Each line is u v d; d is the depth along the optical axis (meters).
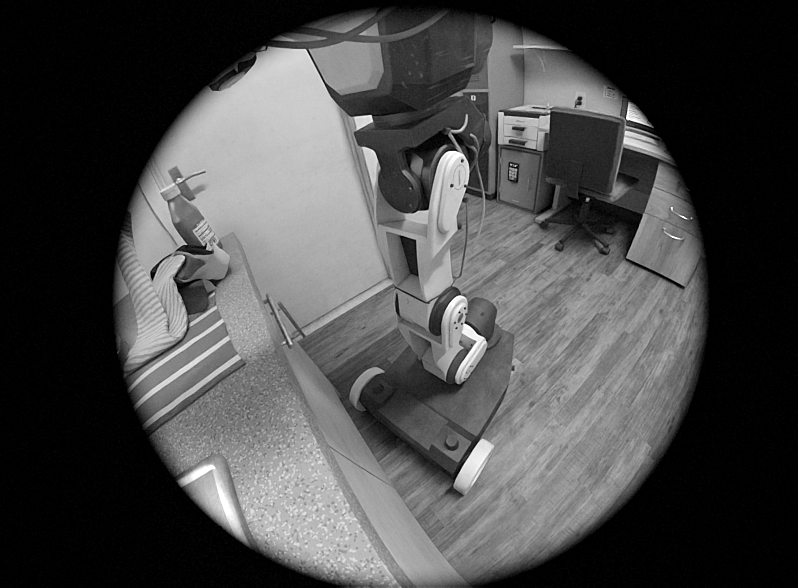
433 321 0.642
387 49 0.264
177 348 0.354
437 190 0.435
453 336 0.681
